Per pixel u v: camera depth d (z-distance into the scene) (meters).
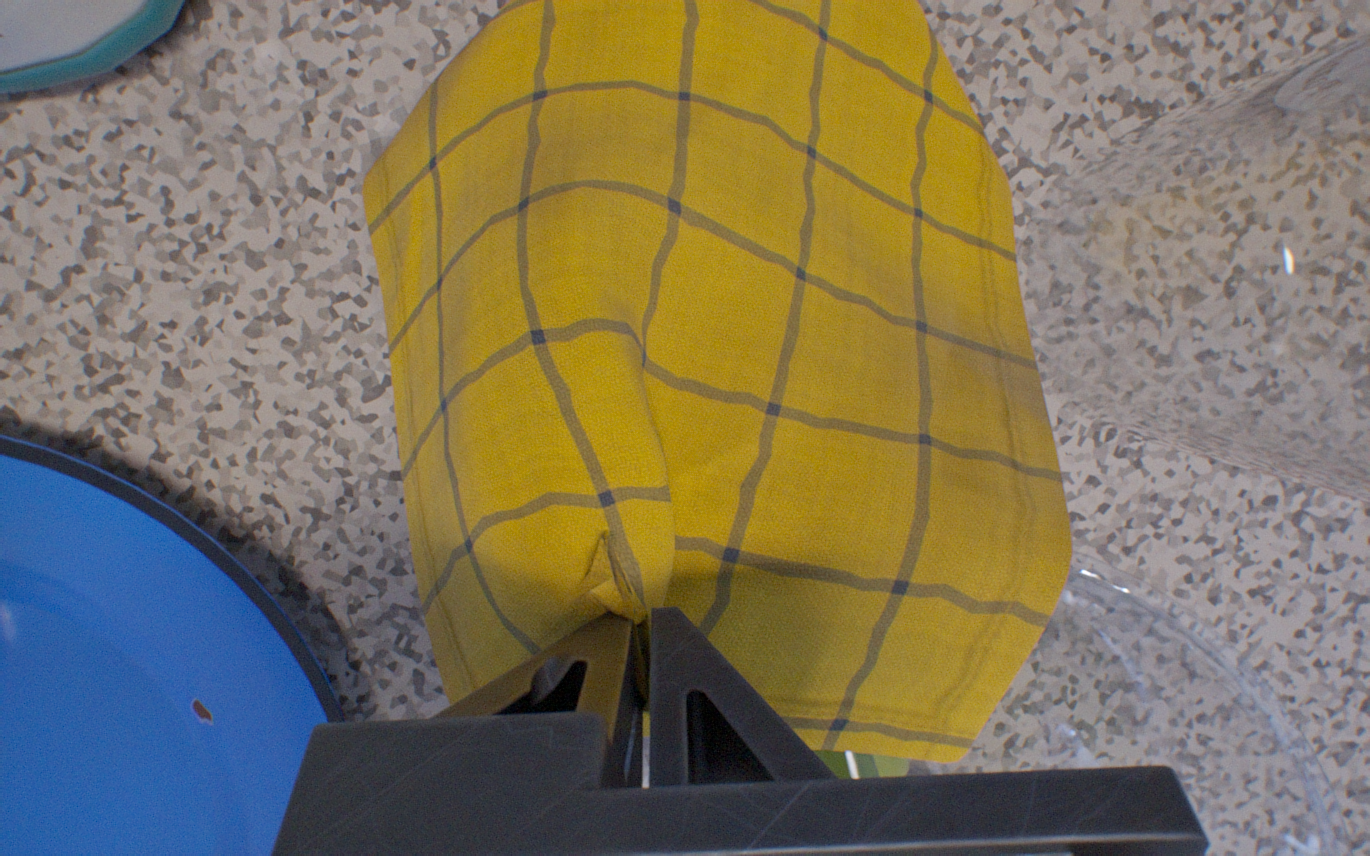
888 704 0.168
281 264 0.222
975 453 0.172
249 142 0.217
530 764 0.092
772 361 0.172
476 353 0.164
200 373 0.225
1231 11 0.230
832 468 0.165
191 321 0.223
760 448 0.166
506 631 0.150
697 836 0.085
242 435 0.228
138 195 0.217
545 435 0.152
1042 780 0.086
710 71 0.183
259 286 0.223
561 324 0.152
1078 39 0.228
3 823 0.234
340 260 0.223
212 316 0.223
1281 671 0.259
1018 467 0.172
